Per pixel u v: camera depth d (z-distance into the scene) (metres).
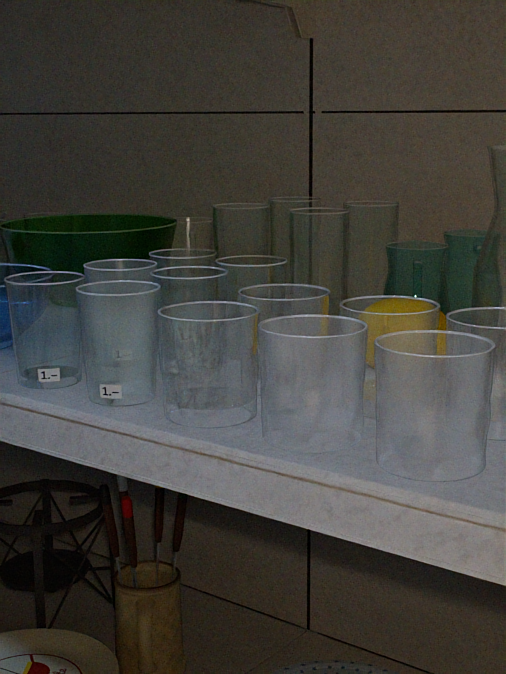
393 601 1.396
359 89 1.292
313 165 1.353
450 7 1.200
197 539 1.604
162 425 0.819
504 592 1.290
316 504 0.716
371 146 1.296
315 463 0.729
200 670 1.391
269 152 1.393
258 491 0.746
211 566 1.596
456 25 1.199
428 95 1.236
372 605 1.419
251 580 1.549
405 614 1.388
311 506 0.718
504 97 1.179
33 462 1.820
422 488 0.679
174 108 1.482
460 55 1.202
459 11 1.194
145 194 1.545
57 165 1.651
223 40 1.408
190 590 1.623
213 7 1.408
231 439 0.783
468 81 1.202
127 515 1.286
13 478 1.864
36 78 1.646
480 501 0.656
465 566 0.648
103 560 1.734
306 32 1.299
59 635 1.346
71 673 1.273
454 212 1.242
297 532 1.478
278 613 1.528
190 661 1.414
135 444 0.820
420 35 1.229
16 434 0.905
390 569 1.390
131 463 0.822
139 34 1.498
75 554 1.535
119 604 1.343
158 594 1.325
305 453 0.750
